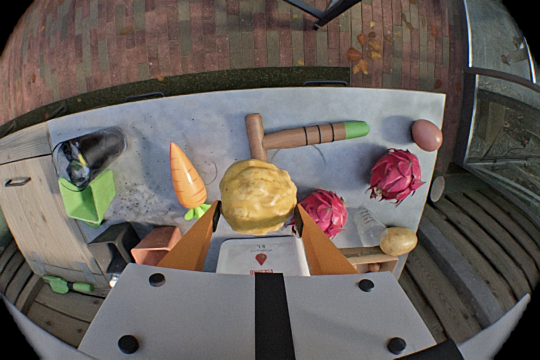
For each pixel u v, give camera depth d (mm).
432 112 428
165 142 436
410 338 54
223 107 415
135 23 1051
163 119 418
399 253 491
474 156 1463
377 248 554
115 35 1066
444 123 1351
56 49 1032
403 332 57
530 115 702
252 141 414
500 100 957
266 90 406
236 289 76
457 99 1280
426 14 1058
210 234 161
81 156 294
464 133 1312
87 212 411
